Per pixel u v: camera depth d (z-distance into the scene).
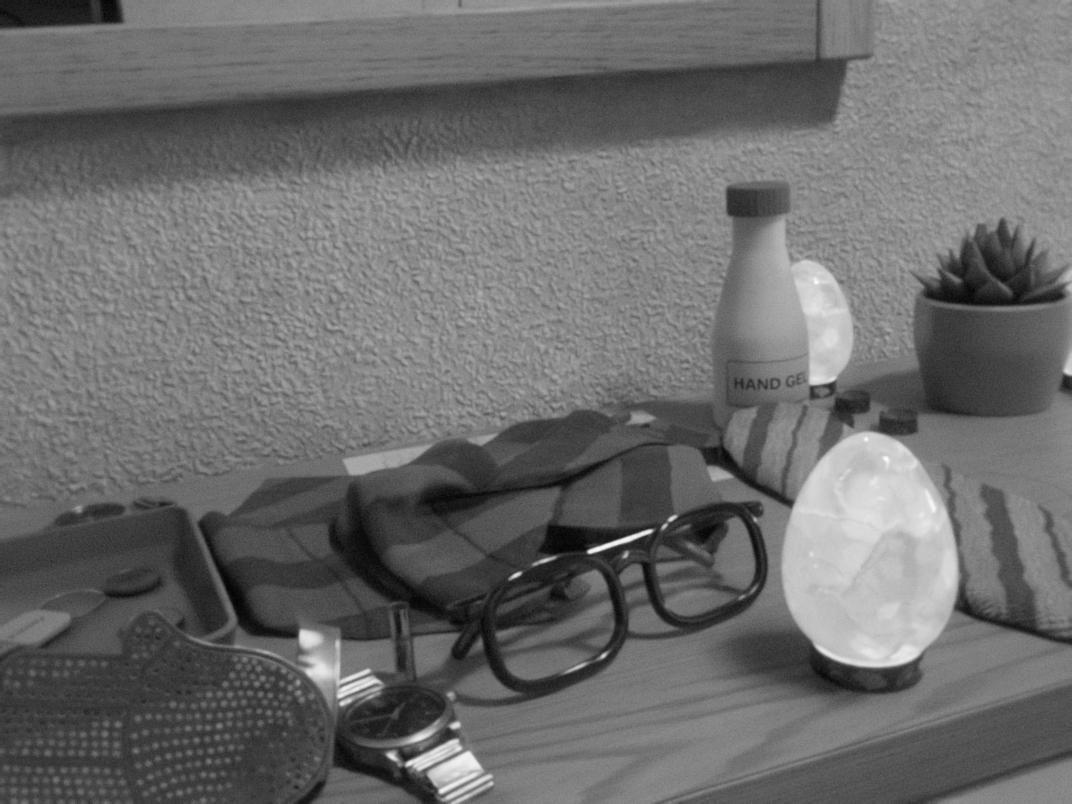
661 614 0.382
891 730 0.326
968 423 0.590
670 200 0.662
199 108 0.560
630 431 0.553
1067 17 0.729
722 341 0.588
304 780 0.299
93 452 0.583
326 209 0.594
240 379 0.600
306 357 0.609
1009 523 0.442
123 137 0.551
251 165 0.575
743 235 0.576
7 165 0.537
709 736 0.329
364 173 0.596
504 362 0.650
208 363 0.592
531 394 0.661
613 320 0.668
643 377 0.684
